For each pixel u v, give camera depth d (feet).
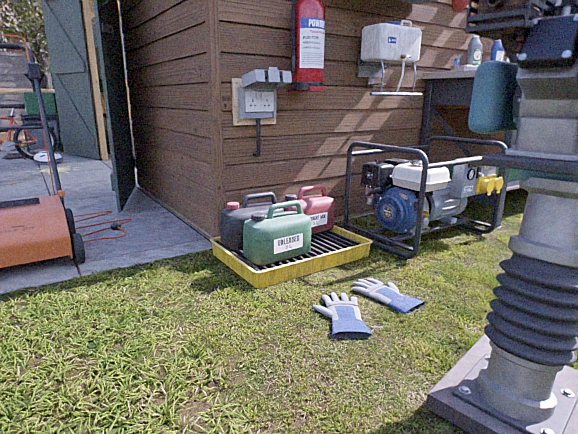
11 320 4.051
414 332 3.875
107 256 5.744
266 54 5.788
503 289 2.753
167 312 4.245
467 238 6.574
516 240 2.649
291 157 6.490
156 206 8.395
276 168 6.386
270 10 5.664
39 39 30.992
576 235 2.435
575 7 1.699
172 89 6.865
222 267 5.387
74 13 13.087
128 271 5.188
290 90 6.051
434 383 3.223
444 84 7.540
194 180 6.604
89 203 8.595
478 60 7.964
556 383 2.998
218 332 3.842
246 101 5.583
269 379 3.257
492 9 1.761
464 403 2.795
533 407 2.577
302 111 6.420
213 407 2.938
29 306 4.365
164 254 5.836
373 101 7.215
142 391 3.040
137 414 2.890
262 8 5.590
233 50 5.494
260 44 5.703
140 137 9.143
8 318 4.098
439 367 3.379
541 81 1.792
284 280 4.967
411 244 6.222
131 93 9.261
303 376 3.294
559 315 2.447
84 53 13.266
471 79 7.084
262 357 3.532
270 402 3.011
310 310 4.317
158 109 7.718
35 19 25.771
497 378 2.740
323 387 3.148
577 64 1.670
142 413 2.845
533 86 1.853
